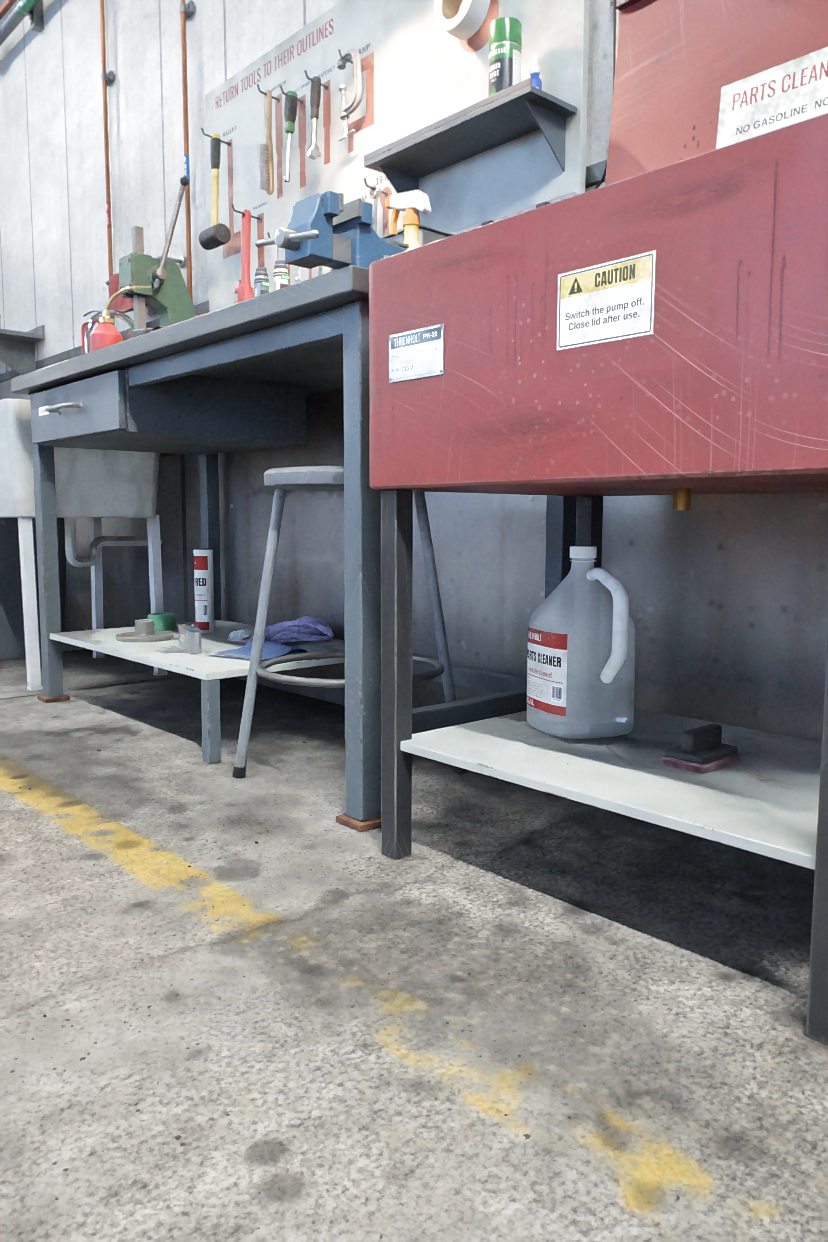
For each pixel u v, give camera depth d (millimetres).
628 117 1631
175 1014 950
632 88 1626
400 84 2118
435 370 1206
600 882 1299
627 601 1323
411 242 1687
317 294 1437
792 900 1239
